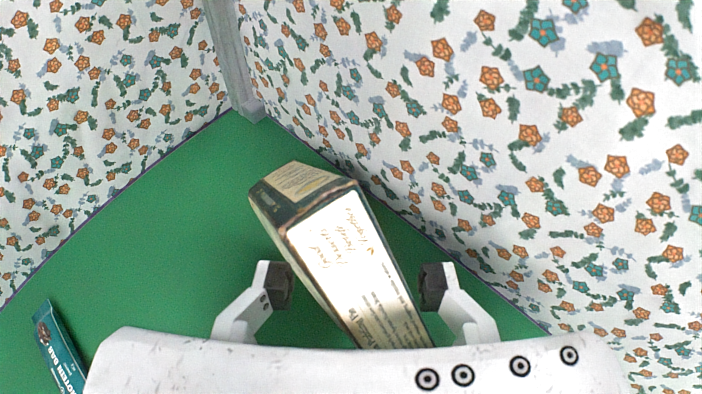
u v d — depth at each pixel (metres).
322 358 0.100
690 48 0.063
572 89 0.110
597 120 0.109
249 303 0.125
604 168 0.119
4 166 0.161
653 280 0.126
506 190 0.173
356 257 0.124
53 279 0.228
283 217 0.117
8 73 0.133
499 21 0.114
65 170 0.214
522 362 0.093
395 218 0.280
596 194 0.130
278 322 0.230
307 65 0.227
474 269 0.250
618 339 0.169
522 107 0.133
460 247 0.244
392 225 0.276
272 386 0.091
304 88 0.251
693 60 0.065
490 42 0.123
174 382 0.089
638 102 0.091
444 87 0.158
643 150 0.099
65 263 0.237
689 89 0.071
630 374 0.176
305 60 0.225
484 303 0.243
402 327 0.140
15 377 0.172
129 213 0.269
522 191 0.165
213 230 0.266
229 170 0.298
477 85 0.143
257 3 0.215
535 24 0.104
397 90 0.184
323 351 0.102
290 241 0.113
